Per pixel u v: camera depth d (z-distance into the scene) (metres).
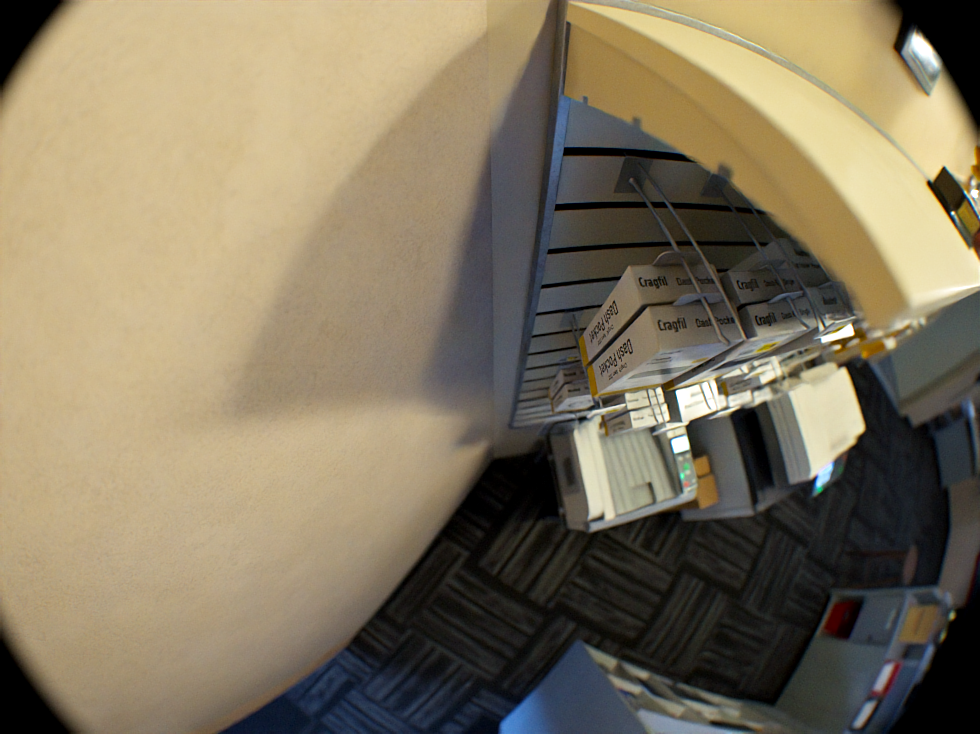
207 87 0.082
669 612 1.579
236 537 0.261
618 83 0.149
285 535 0.350
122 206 0.079
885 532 1.374
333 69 0.128
